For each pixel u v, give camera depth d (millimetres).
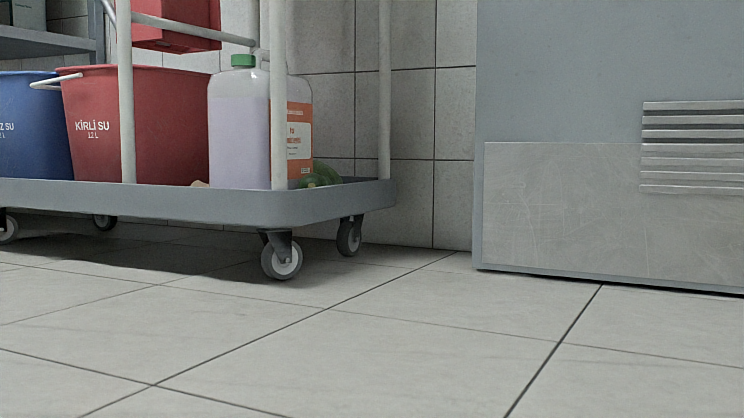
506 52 1128
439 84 1406
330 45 1520
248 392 620
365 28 1474
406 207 1470
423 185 1445
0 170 1429
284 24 1000
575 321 876
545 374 672
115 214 1168
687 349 756
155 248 1439
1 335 796
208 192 1063
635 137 1046
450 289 1056
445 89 1401
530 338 799
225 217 1051
